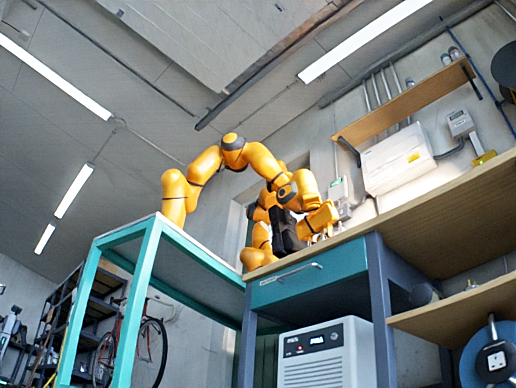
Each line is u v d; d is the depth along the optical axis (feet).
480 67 6.004
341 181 7.019
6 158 10.989
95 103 9.170
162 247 4.312
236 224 9.728
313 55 8.407
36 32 7.281
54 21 7.134
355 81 8.466
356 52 8.312
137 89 9.058
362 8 7.420
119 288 13.141
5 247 17.031
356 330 3.458
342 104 8.577
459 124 5.511
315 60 8.514
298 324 4.732
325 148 8.121
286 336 3.964
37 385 9.839
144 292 3.266
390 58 7.937
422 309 2.774
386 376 2.644
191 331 8.065
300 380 3.482
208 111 9.716
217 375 7.037
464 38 6.693
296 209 5.040
